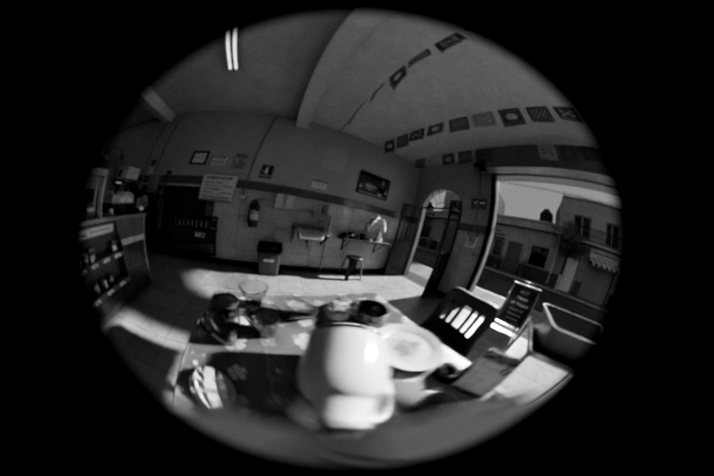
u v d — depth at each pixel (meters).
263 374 0.161
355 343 0.188
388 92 0.970
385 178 2.728
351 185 2.488
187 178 1.275
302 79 0.791
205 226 1.584
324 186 2.302
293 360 0.230
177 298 0.739
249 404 0.072
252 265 2.106
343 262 2.621
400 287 2.501
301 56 0.387
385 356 0.185
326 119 1.764
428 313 1.646
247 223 1.939
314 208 2.327
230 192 1.697
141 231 0.513
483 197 1.771
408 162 2.866
